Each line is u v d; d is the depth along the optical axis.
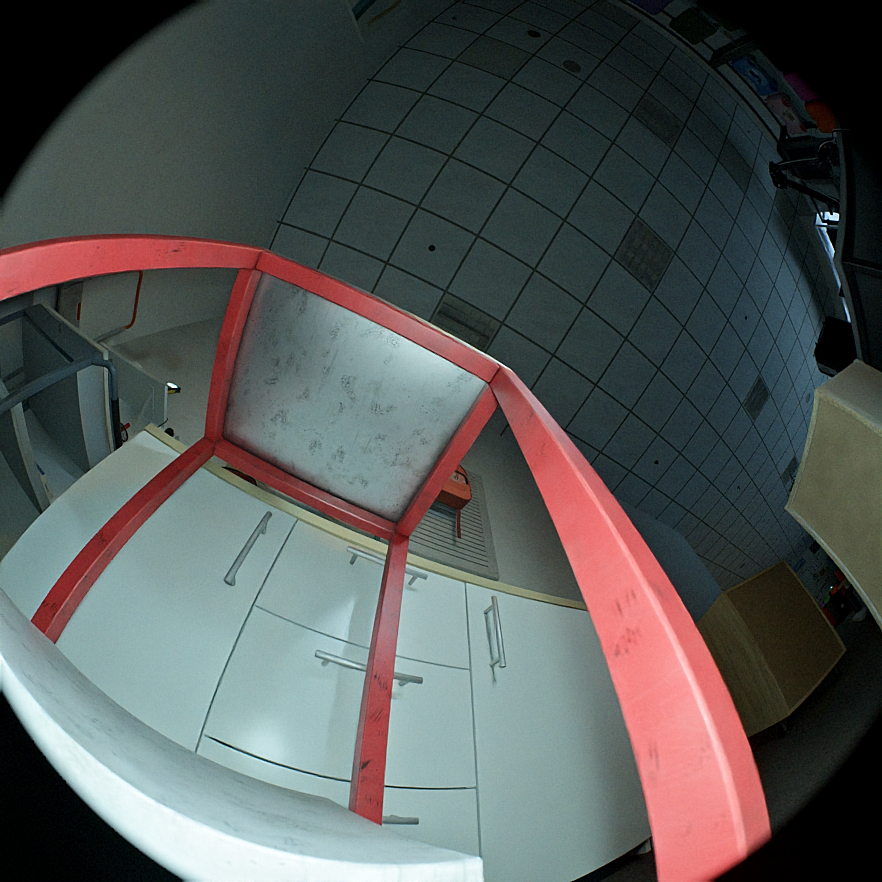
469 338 2.778
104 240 0.084
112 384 0.480
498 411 3.040
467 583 0.653
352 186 1.992
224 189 1.222
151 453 0.439
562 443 0.202
